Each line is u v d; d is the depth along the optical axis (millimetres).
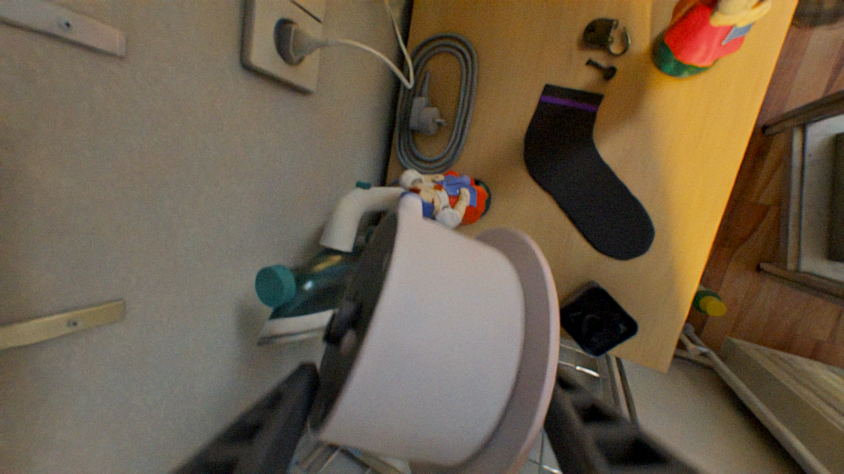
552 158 396
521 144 413
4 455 203
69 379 224
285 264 381
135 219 237
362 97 437
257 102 301
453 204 332
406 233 91
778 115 874
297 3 302
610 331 329
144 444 281
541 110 396
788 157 785
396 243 87
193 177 266
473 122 437
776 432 614
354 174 461
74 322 215
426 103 437
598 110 373
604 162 373
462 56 435
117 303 236
